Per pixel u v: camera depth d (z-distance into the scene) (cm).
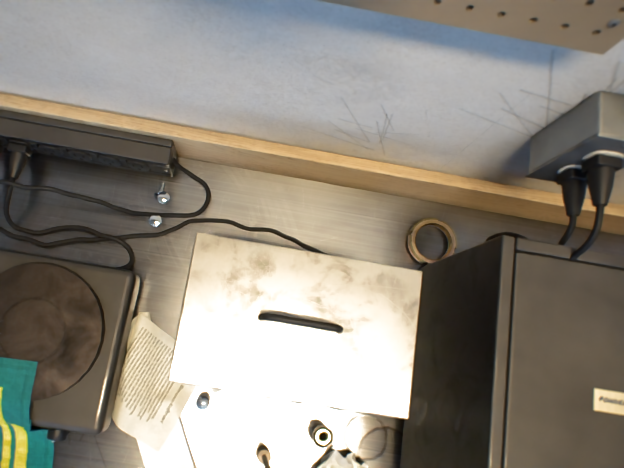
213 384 50.9
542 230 78.4
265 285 53.2
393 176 70.2
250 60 51.2
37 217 73.1
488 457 47.0
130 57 54.4
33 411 62.3
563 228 78.7
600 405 48.5
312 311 53.0
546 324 49.7
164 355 70.6
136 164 70.6
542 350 49.2
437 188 72.0
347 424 70.6
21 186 68.9
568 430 47.9
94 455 67.5
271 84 55.2
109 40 51.8
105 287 65.8
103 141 69.0
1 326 62.4
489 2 35.2
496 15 36.3
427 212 77.6
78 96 66.1
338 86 53.3
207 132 69.1
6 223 72.6
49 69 60.1
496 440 47.2
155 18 46.9
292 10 42.7
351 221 76.5
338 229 76.1
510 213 77.4
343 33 44.6
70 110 68.3
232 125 67.3
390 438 70.7
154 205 74.7
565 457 47.4
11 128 68.4
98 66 57.4
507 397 48.2
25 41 54.6
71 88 64.1
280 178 77.0
